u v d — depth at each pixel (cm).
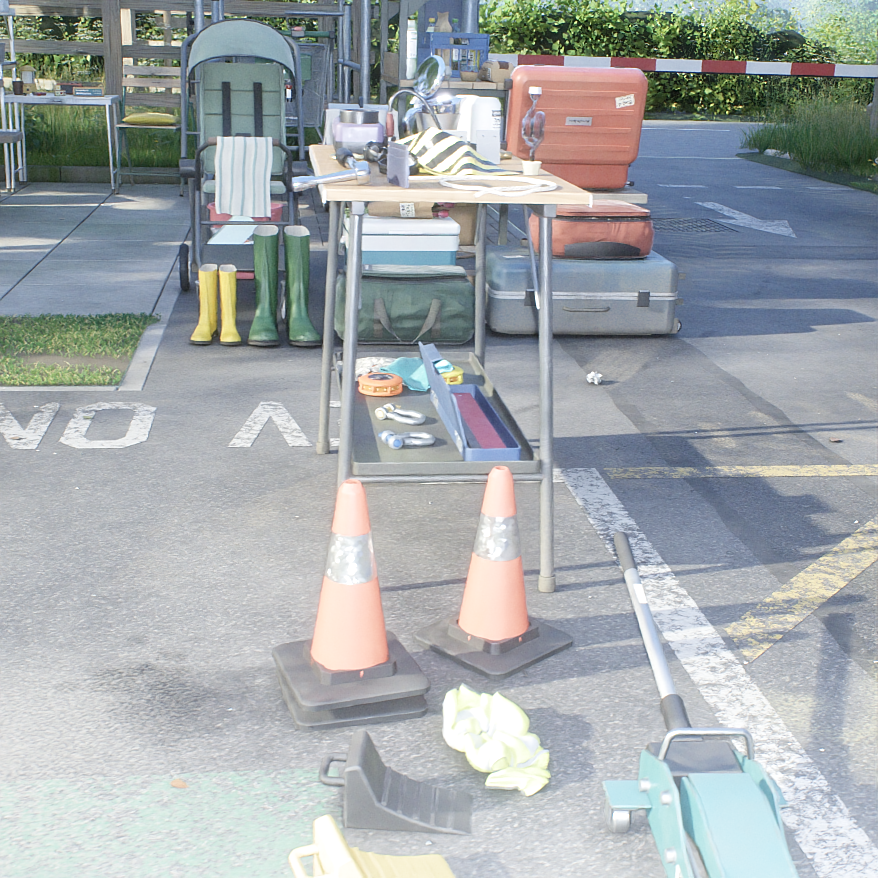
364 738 170.9
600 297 447.3
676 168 1111.2
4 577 239.9
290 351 419.7
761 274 593.6
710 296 536.5
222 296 429.6
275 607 230.9
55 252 593.4
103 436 325.4
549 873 159.1
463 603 217.4
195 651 213.5
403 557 255.1
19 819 166.4
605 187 501.6
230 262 447.4
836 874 160.5
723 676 210.4
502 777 175.2
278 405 357.3
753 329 475.2
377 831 166.4
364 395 282.0
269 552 255.5
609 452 325.4
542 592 240.8
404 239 451.9
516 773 175.5
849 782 181.1
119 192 822.8
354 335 225.4
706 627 228.1
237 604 231.6
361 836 165.3
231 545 258.4
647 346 442.7
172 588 237.5
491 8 1846.9
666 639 223.0
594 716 196.8
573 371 405.4
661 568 253.4
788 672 212.7
